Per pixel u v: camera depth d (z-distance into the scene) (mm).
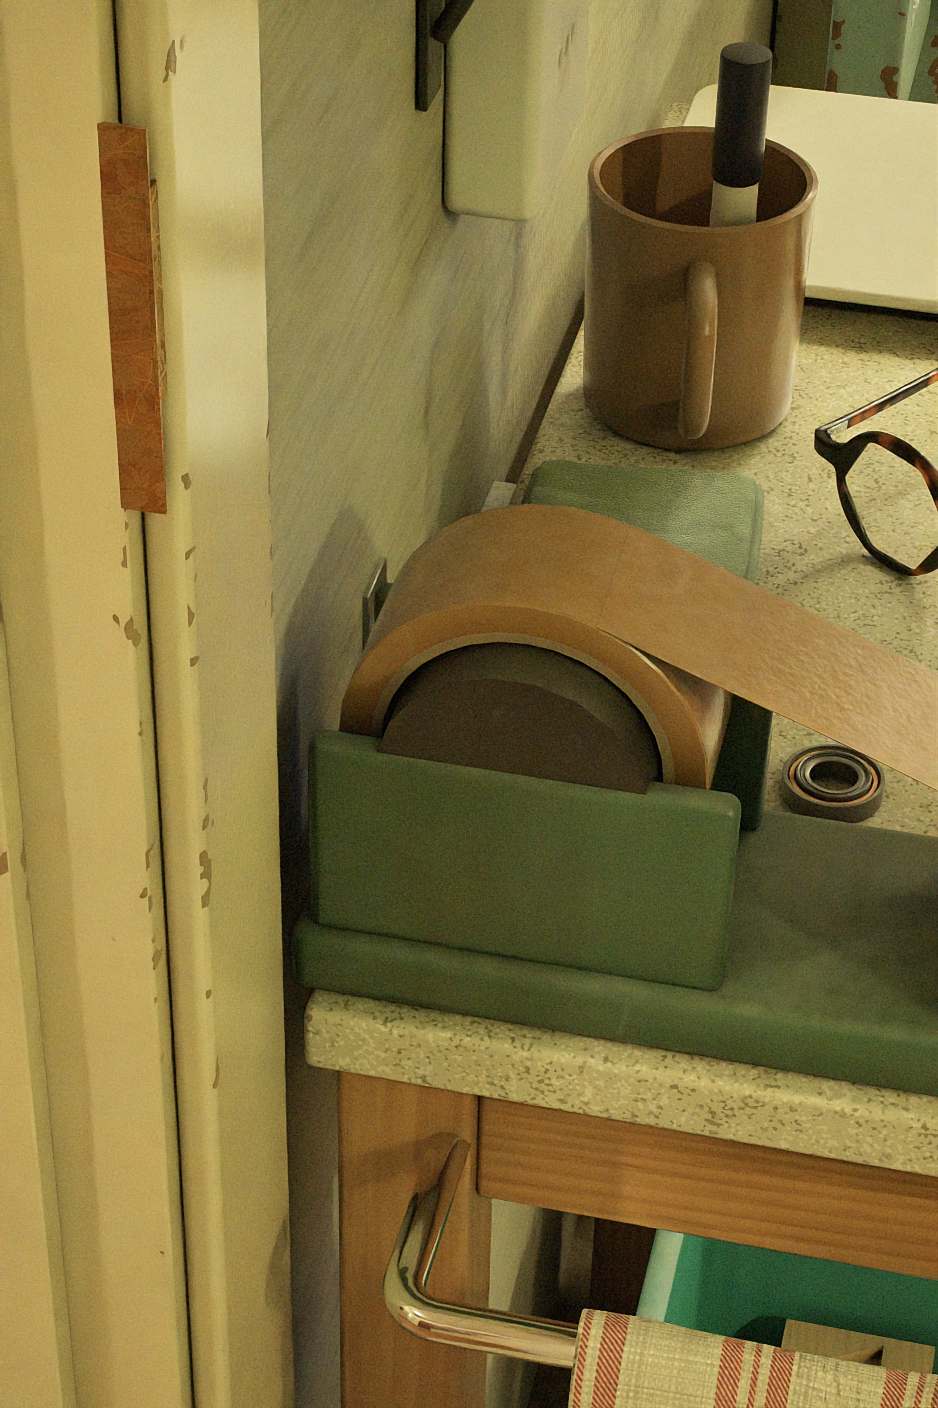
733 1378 774
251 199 651
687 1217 858
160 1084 736
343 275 799
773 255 1001
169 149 588
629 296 1013
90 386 614
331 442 815
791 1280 1548
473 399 1015
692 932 778
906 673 783
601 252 1016
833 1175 834
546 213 1103
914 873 830
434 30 845
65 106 576
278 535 772
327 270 780
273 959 788
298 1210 932
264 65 689
